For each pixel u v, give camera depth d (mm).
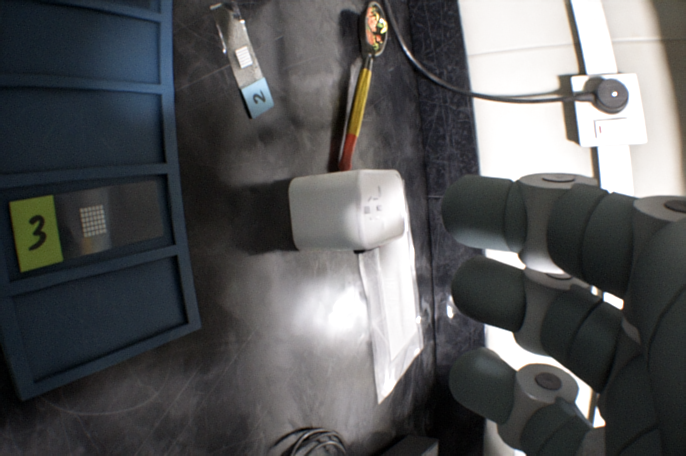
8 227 128
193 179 223
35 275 138
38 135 139
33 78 132
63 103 149
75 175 153
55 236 145
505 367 148
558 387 135
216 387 228
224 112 244
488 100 488
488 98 486
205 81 230
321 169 338
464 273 152
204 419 217
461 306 153
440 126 549
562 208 105
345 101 378
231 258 247
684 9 395
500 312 142
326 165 345
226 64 245
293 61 308
